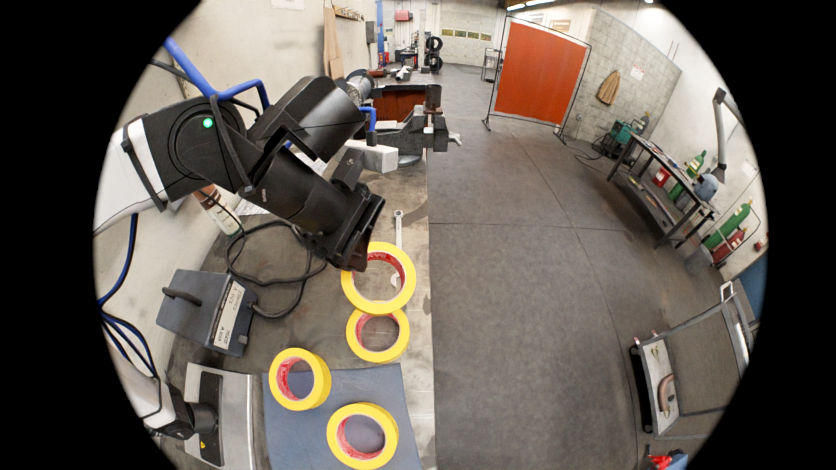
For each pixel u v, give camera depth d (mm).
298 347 328
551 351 1123
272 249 456
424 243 488
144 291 202
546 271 1484
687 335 1044
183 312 225
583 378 996
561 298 1348
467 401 961
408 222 525
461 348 1146
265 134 105
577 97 2692
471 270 1468
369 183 617
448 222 1731
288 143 169
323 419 257
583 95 2633
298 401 242
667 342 912
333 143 150
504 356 1116
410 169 668
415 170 665
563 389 969
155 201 56
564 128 3258
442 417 906
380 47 7491
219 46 265
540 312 1286
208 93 51
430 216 1763
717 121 850
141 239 201
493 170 2260
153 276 235
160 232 260
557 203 1993
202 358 266
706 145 1531
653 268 1535
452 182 2066
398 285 422
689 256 1535
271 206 143
